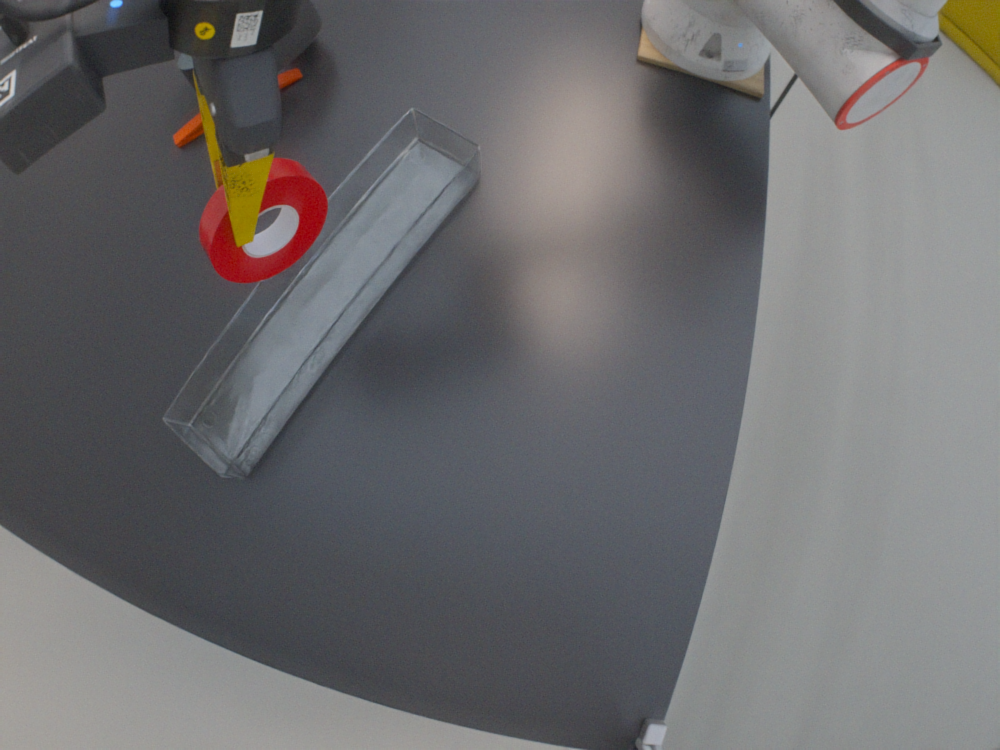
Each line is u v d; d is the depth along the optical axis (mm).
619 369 513
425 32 586
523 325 521
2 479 496
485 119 562
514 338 519
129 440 505
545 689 461
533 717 456
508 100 566
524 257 533
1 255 548
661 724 440
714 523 487
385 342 520
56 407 511
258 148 221
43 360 521
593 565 482
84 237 547
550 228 538
